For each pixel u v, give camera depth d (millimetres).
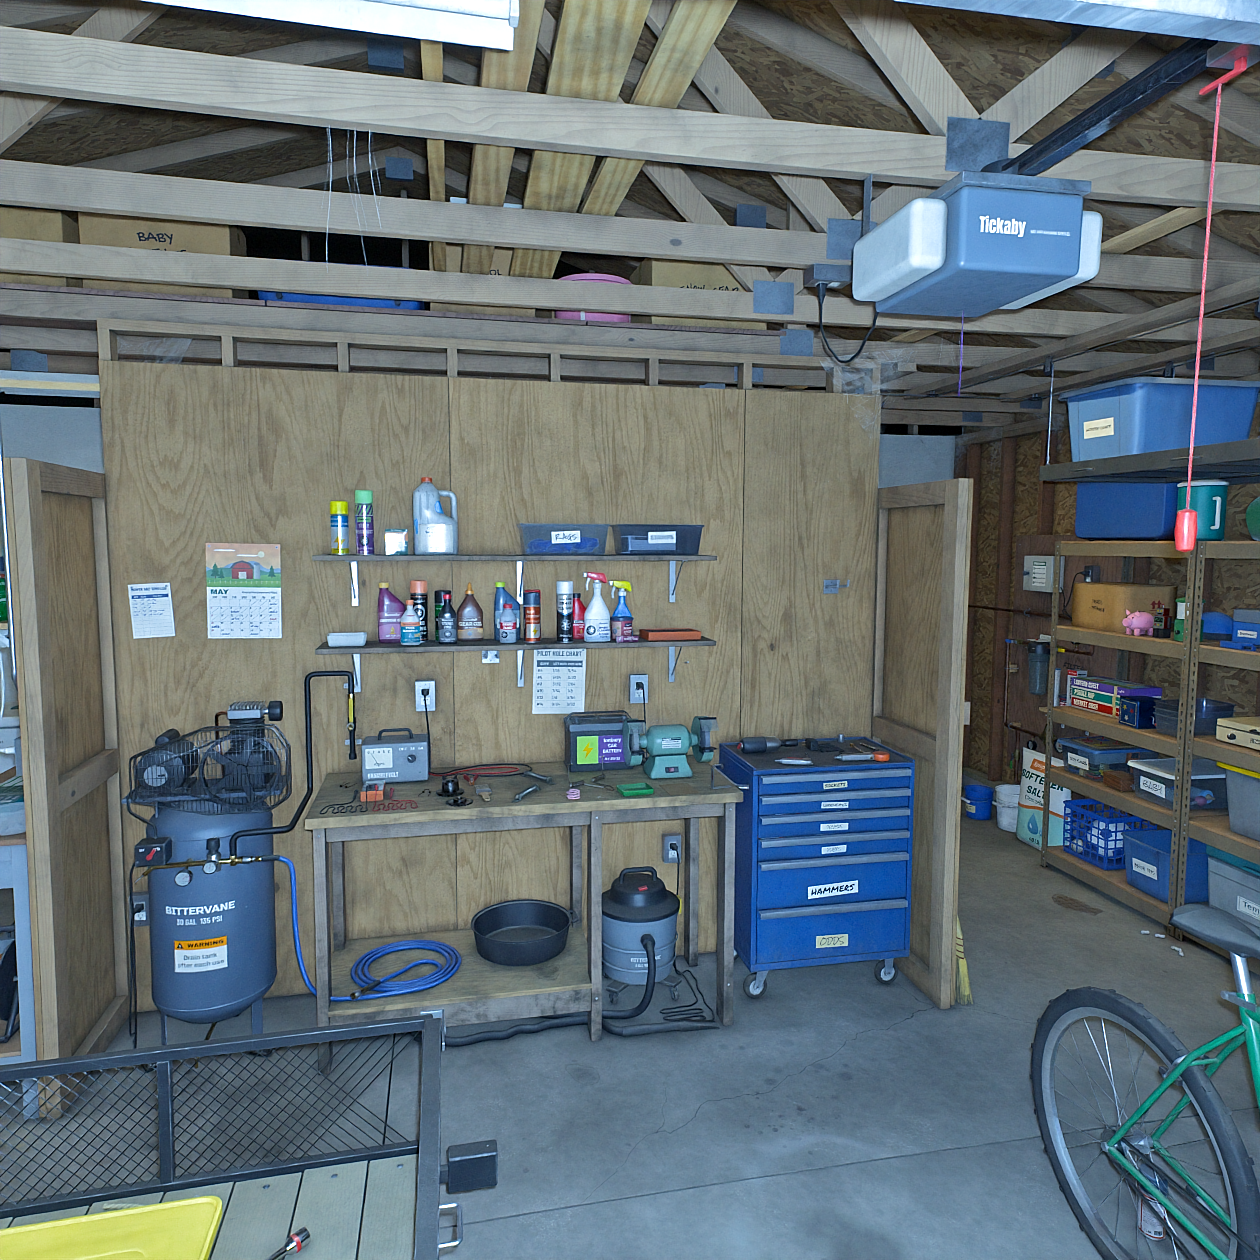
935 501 3446
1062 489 5634
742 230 2486
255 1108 2874
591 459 3614
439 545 3351
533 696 3654
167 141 4311
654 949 3476
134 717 3345
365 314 3440
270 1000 3535
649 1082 3002
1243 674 4405
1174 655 4097
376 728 3534
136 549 3293
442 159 2063
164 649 3345
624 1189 2516
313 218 2253
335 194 2259
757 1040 3254
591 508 3633
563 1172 2582
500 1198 2482
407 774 3349
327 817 2944
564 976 3273
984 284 1727
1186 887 4233
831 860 3481
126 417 3247
